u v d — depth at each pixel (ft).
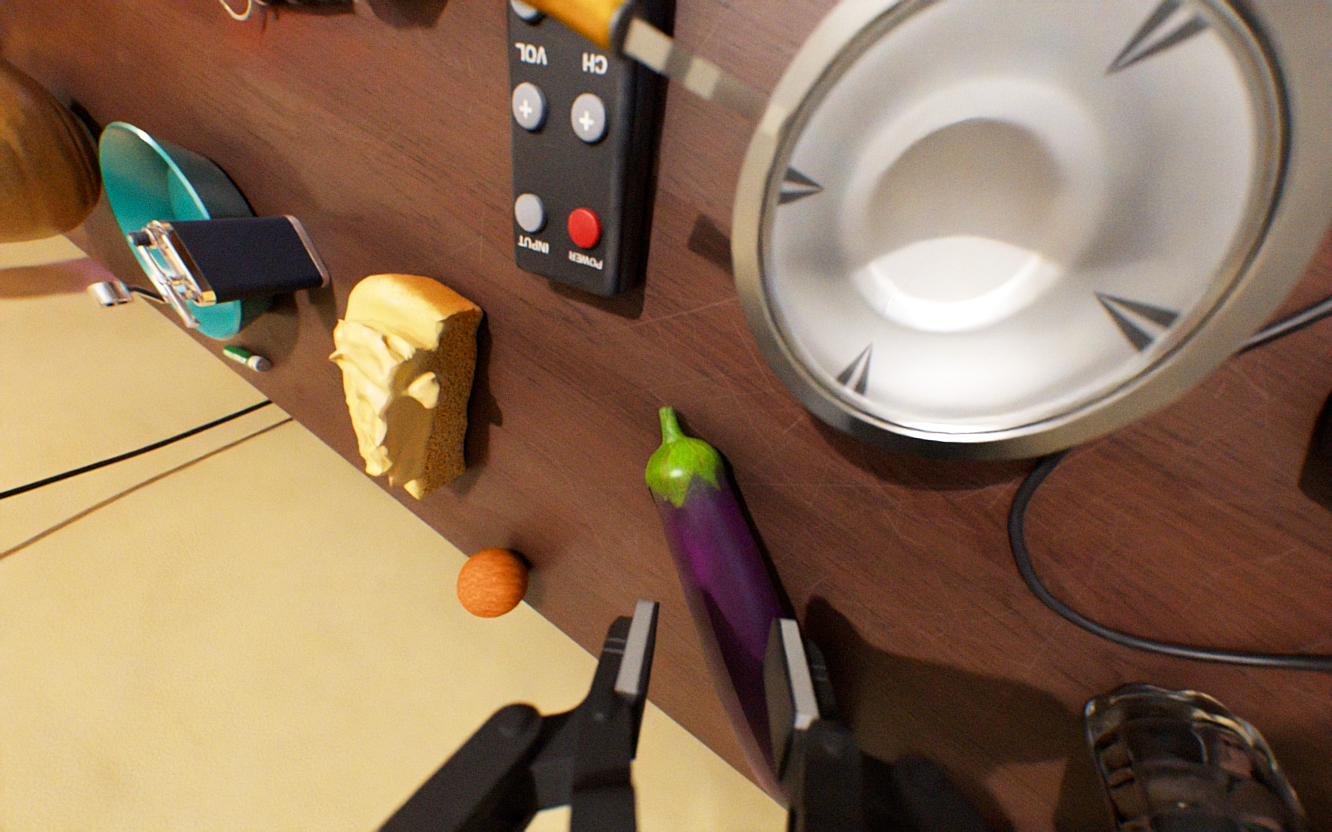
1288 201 0.220
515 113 0.508
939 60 0.350
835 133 0.364
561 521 0.902
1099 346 0.323
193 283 0.733
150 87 0.897
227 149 0.873
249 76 0.770
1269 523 0.435
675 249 0.575
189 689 0.947
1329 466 0.402
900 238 0.468
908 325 0.486
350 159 0.749
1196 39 0.238
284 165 0.823
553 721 0.353
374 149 0.718
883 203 0.462
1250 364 0.397
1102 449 0.469
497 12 0.550
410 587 1.251
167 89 0.877
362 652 1.104
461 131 0.638
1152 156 0.322
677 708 0.997
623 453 0.756
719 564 0.608
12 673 0.873
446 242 0.733
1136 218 0.348
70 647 0.926
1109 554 0.506
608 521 0.842
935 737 0.719
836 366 0.391
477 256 0.718
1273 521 0.434
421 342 0.705
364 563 1.252
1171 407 0.431
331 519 1.304
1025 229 0.423
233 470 1.300
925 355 0.455
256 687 0.988
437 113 0.643
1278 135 0.213
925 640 0.654
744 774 0.991
